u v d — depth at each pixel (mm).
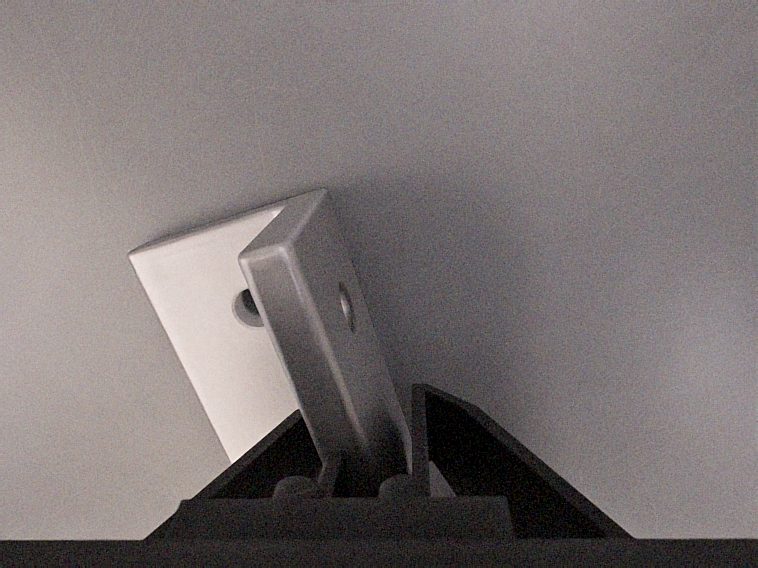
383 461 75
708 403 109
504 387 109
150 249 92
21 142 93
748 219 95
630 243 97
